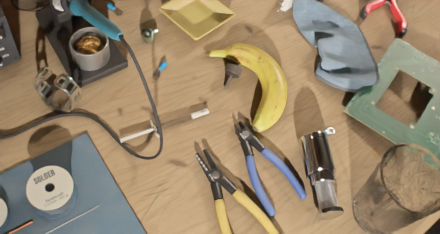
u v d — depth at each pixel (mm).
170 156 518
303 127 563
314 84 607
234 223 479
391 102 606
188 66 599
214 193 487
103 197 475
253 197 499
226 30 647
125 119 540
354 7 717
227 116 560
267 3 694
